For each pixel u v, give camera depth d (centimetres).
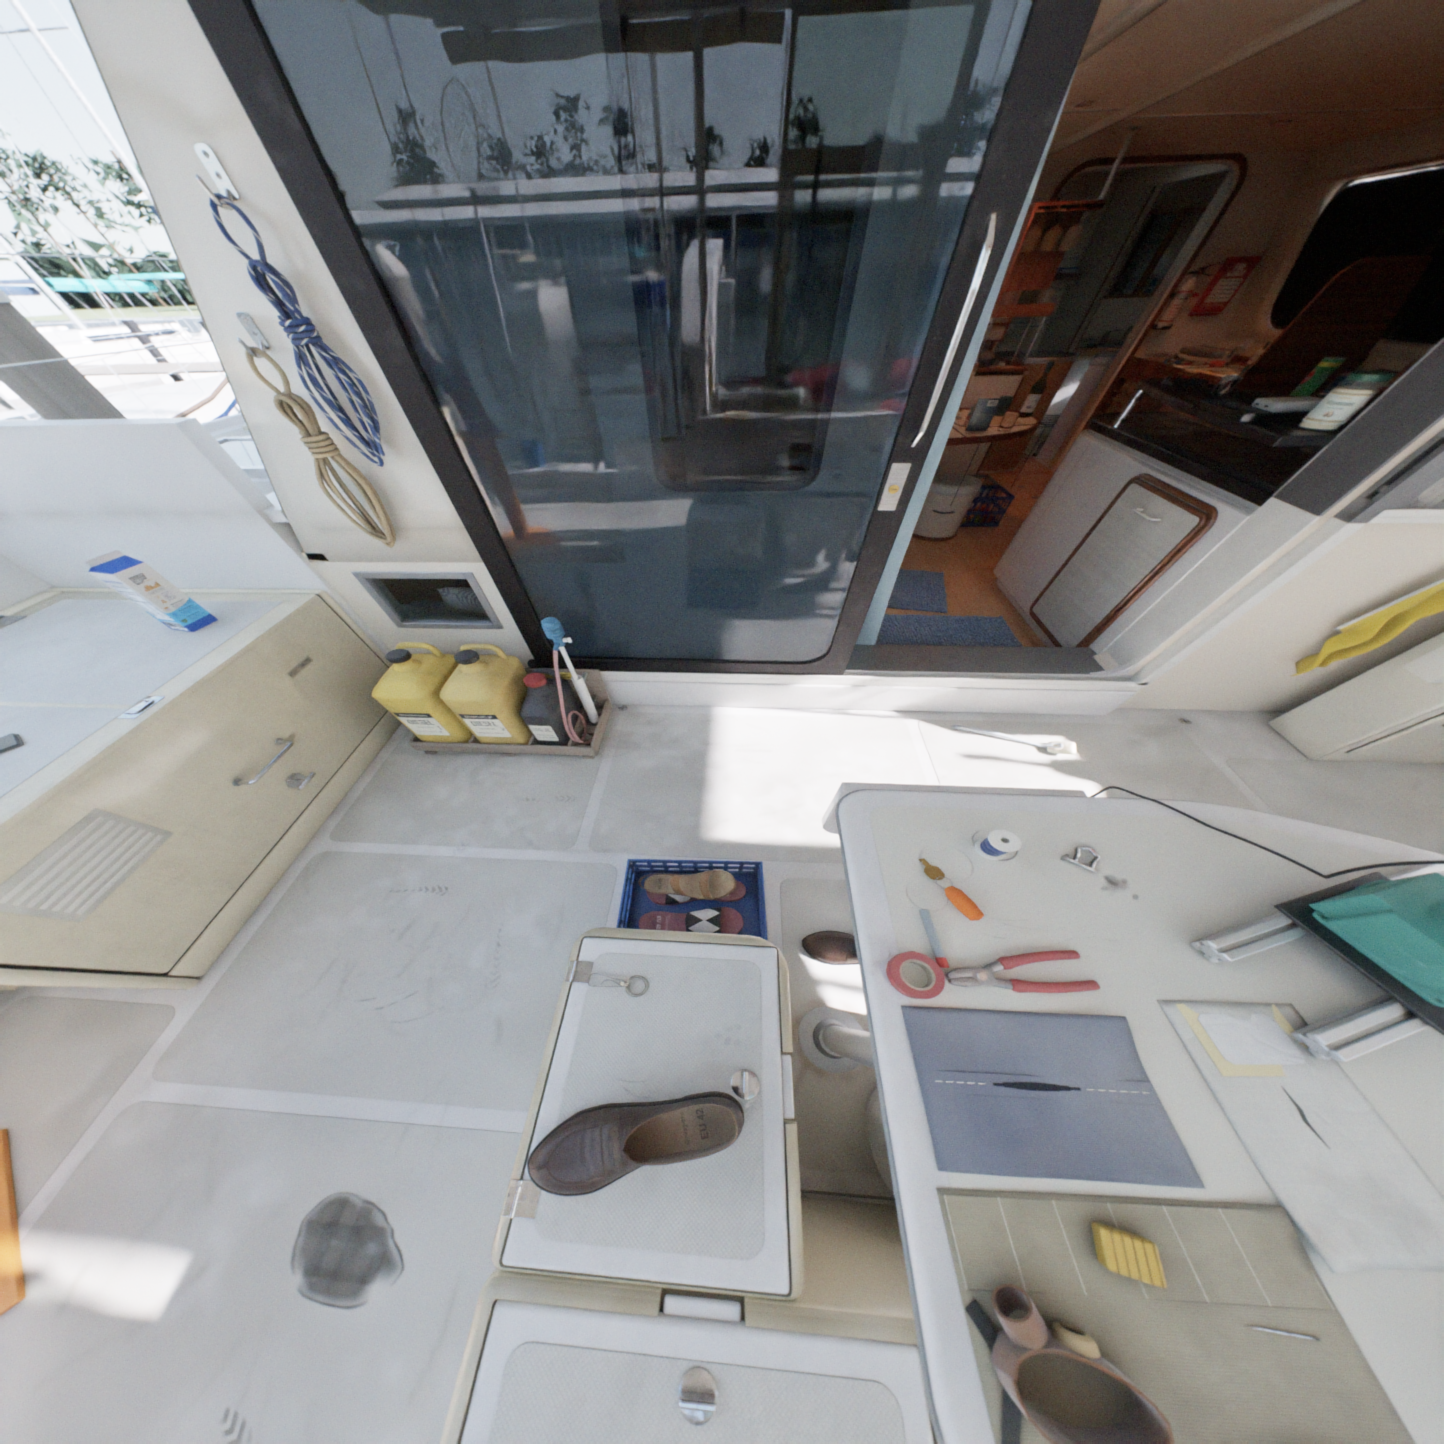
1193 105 184.8
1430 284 214.1
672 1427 49.0
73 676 117.8
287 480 120.0
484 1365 52.2
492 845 146.4
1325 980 56.3
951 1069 50.8
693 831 148.1
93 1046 109.8
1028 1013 54.4
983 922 62.4
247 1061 106.8
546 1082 71.3
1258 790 153.8
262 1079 104.3
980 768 163.7
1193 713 181.0
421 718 154.6
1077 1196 43.6
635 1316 54.5
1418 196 212.3
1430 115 198.0
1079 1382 36.3
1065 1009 54.8
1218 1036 52.4
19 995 118.4
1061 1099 48.7
